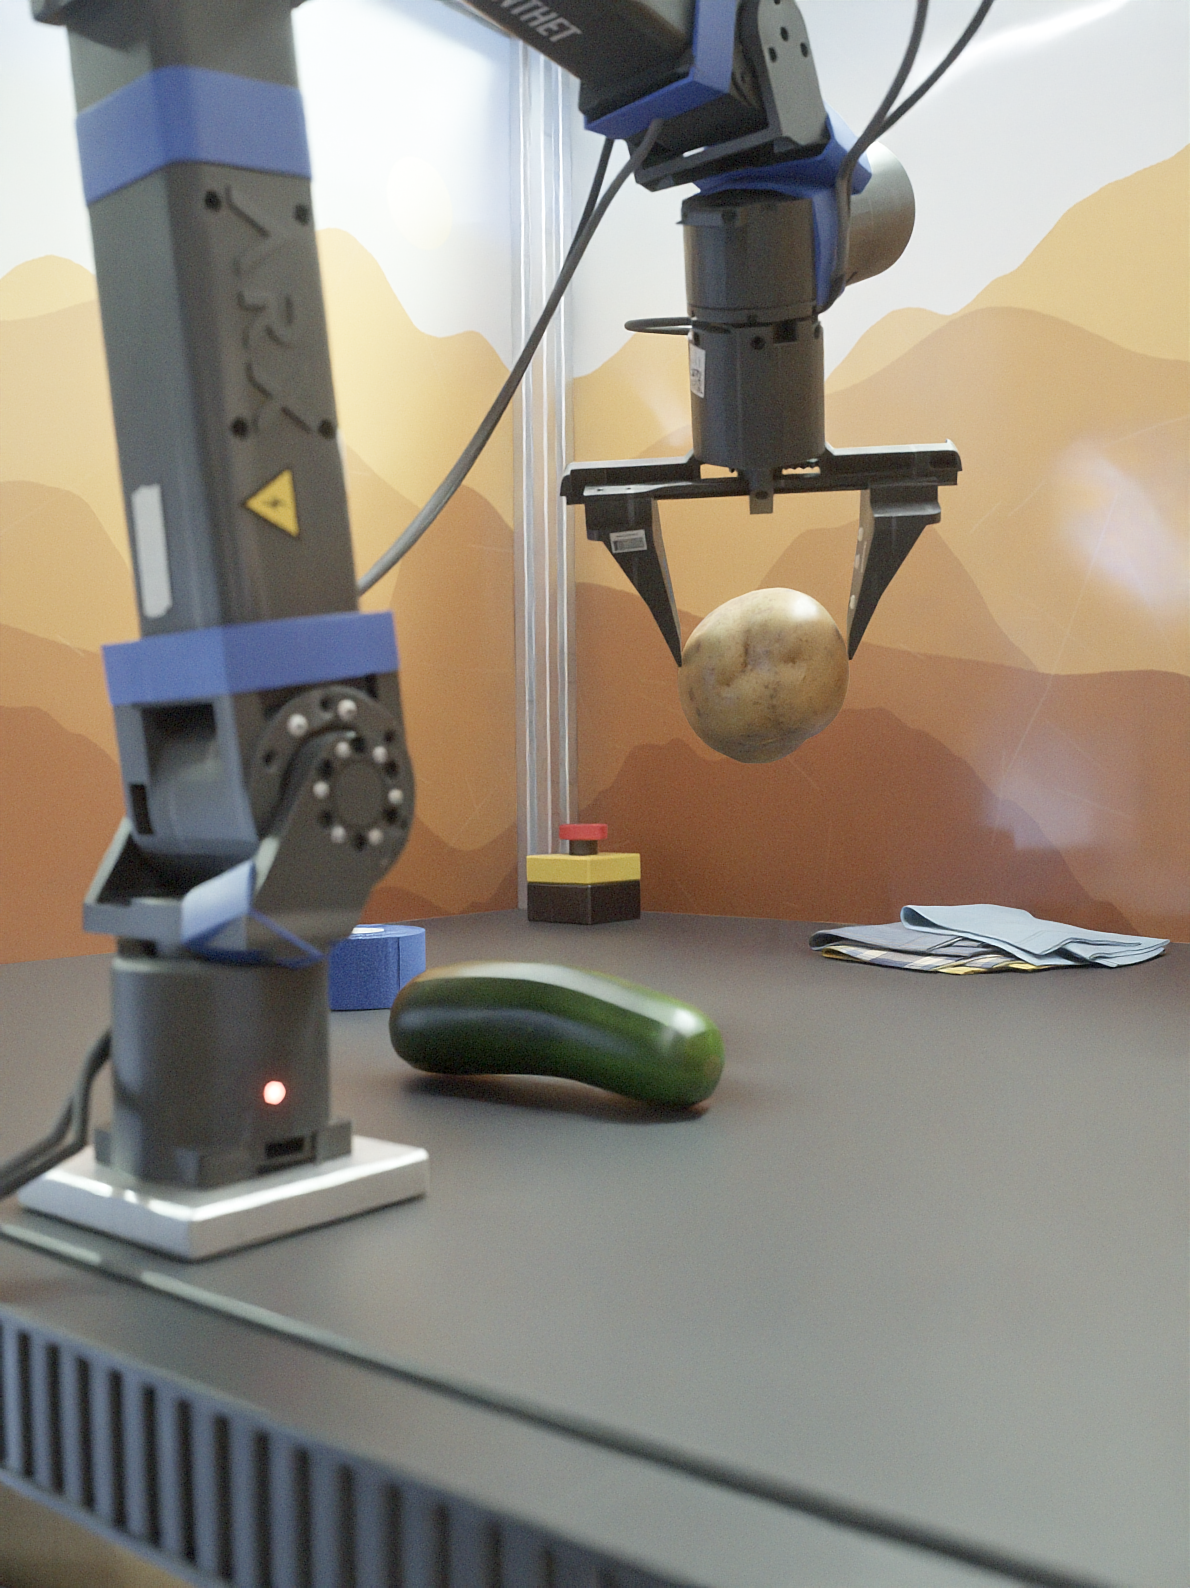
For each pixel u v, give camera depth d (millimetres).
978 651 1171
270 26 427
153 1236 399
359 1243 407
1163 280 1075
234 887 414
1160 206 1075
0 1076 638
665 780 1358
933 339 1188
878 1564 243
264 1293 368
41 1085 619
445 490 613
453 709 1354
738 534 1305
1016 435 1148
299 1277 379
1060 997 829
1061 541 1128
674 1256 394
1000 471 1156
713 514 1321
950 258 1178
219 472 418
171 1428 325
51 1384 357
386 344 1291
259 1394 314
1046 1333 335
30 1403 366
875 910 1230
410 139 1311
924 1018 766
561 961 1017
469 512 1368
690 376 660
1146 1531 245
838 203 621
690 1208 437
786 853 1282
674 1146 510
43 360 1048
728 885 1319
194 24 408
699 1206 439
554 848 1396
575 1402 302
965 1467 270
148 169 414
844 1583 237
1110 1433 283
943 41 1176
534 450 1394
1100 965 961
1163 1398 298
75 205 1065
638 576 684
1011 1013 778
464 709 1364
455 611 1355
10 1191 396
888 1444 281
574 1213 434
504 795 1404
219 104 414
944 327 1182
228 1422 318
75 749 1069
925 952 968
